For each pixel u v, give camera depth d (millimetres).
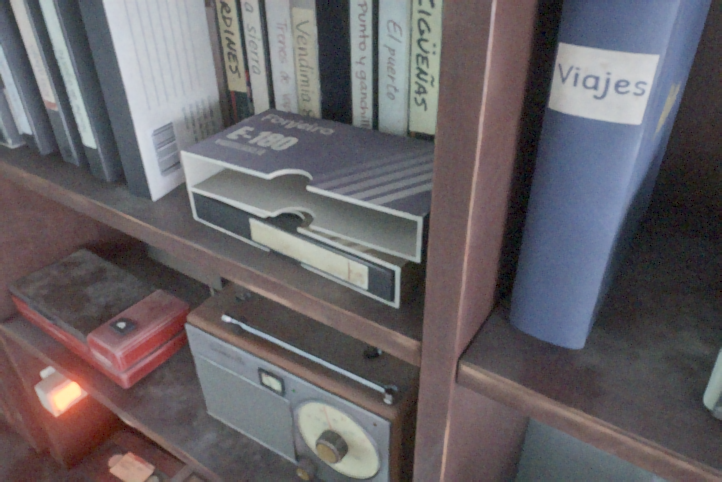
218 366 598
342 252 361
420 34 395
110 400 712
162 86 454
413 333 333
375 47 421
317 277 381
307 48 455
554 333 320
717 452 262
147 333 721
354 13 416
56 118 513
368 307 354
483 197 268
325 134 430
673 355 316
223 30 497
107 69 419
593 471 674
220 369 601
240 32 486
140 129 443
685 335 329
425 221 329
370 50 424
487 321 342
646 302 355
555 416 293
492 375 305
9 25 497
